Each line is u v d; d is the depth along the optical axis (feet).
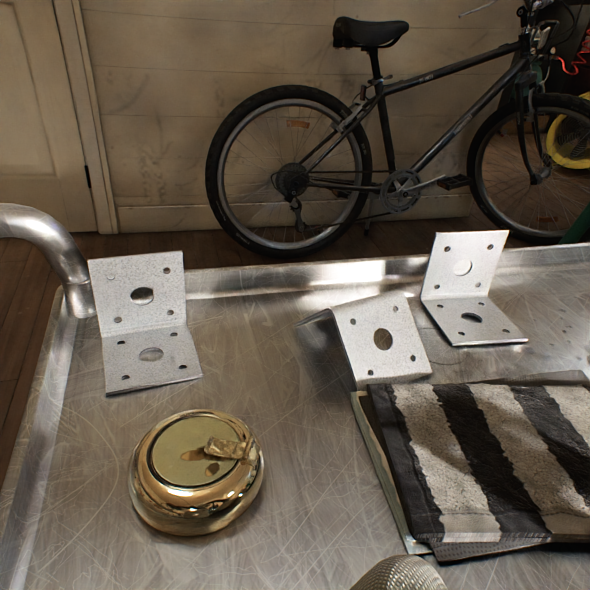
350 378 1.131
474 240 1.326
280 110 6.866
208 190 6.278
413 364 1.138
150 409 1.019
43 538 0.796
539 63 12.667
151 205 7.175
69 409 1.010
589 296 1.494
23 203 6.788
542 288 1.517
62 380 1.071
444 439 0.950
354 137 6.398
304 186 6.326
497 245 1.348
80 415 0.998
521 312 1.402
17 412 4.399
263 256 6.969
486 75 7.297
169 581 0.751
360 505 0.869
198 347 1.189
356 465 0.936
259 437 0.975
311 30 6.435
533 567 0.808
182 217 7.332
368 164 6.572
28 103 6.199
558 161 10.435
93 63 6.095
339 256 7.103
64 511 0.833
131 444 0.946
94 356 1.143
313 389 1.094
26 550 0.779
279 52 6.481
